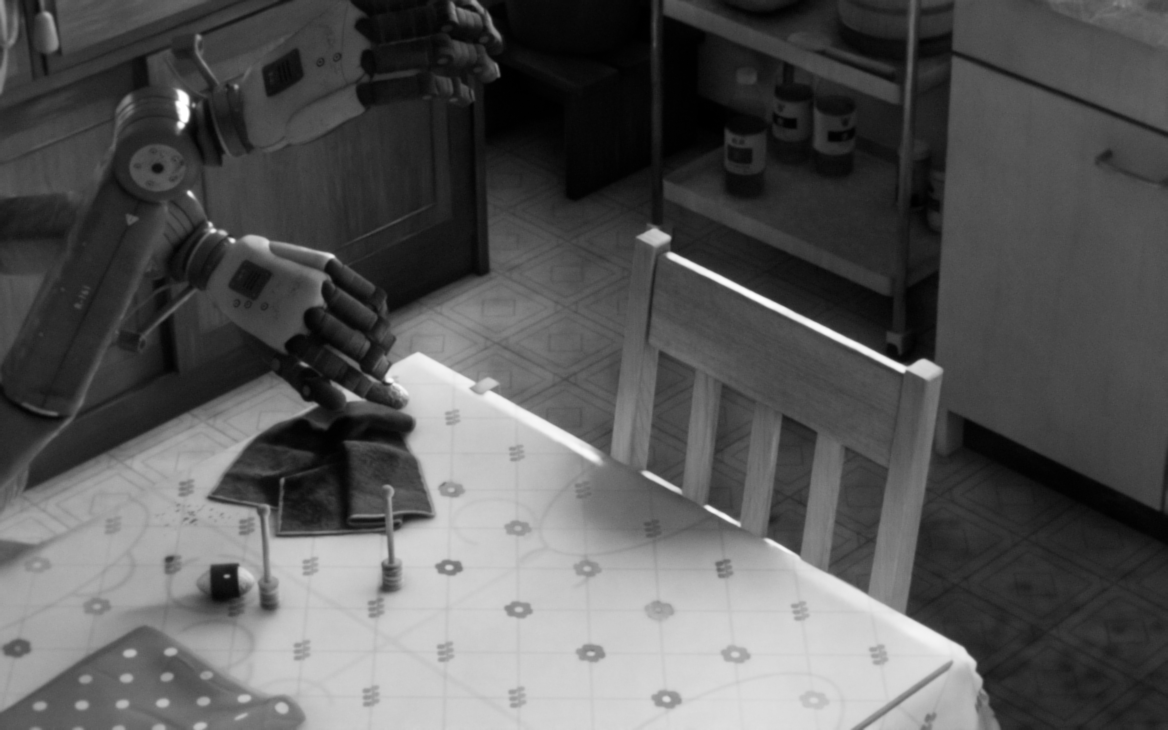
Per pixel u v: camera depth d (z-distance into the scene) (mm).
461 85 2479
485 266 4571
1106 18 3546
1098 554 3903
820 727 2485
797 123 4607
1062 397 3873
